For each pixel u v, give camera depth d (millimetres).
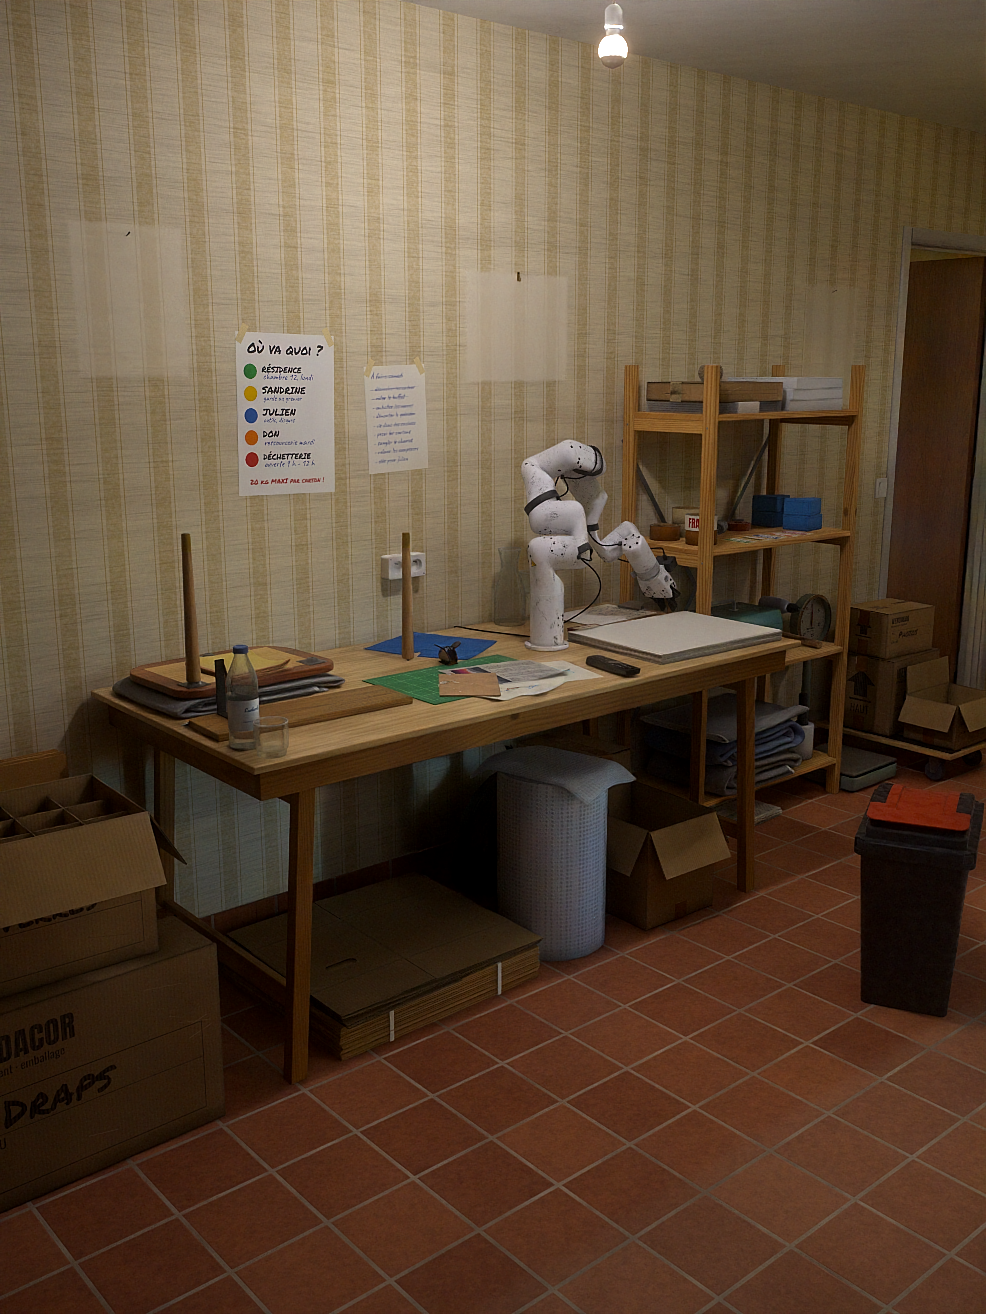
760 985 3216
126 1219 2336
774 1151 2539
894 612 4856
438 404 3663
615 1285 2170
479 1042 2945
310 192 3275
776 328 4610
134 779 3232
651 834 3454
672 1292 2153
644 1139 2577
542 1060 2869
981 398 5813
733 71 4162
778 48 3857
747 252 4434
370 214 3404
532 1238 2286
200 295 3125
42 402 2916
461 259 3628
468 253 3641
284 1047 2780
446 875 3904
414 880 3574
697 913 3636
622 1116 2656
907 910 3013
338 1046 2872
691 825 3546
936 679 4955
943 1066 2846
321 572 3498
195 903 3414
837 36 3715
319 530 3470
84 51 2844
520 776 3293
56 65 2810
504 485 3881
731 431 4543
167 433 3130
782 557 4870
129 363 3036
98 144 2899
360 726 2780
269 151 3180
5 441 2877
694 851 3519
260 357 3261
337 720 2827
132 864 2406
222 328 3179
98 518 3052
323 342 3375
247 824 3480
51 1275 2192
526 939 3209
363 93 3328
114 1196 2400
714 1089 2755
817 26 3605
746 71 4162
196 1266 2214
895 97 4567
